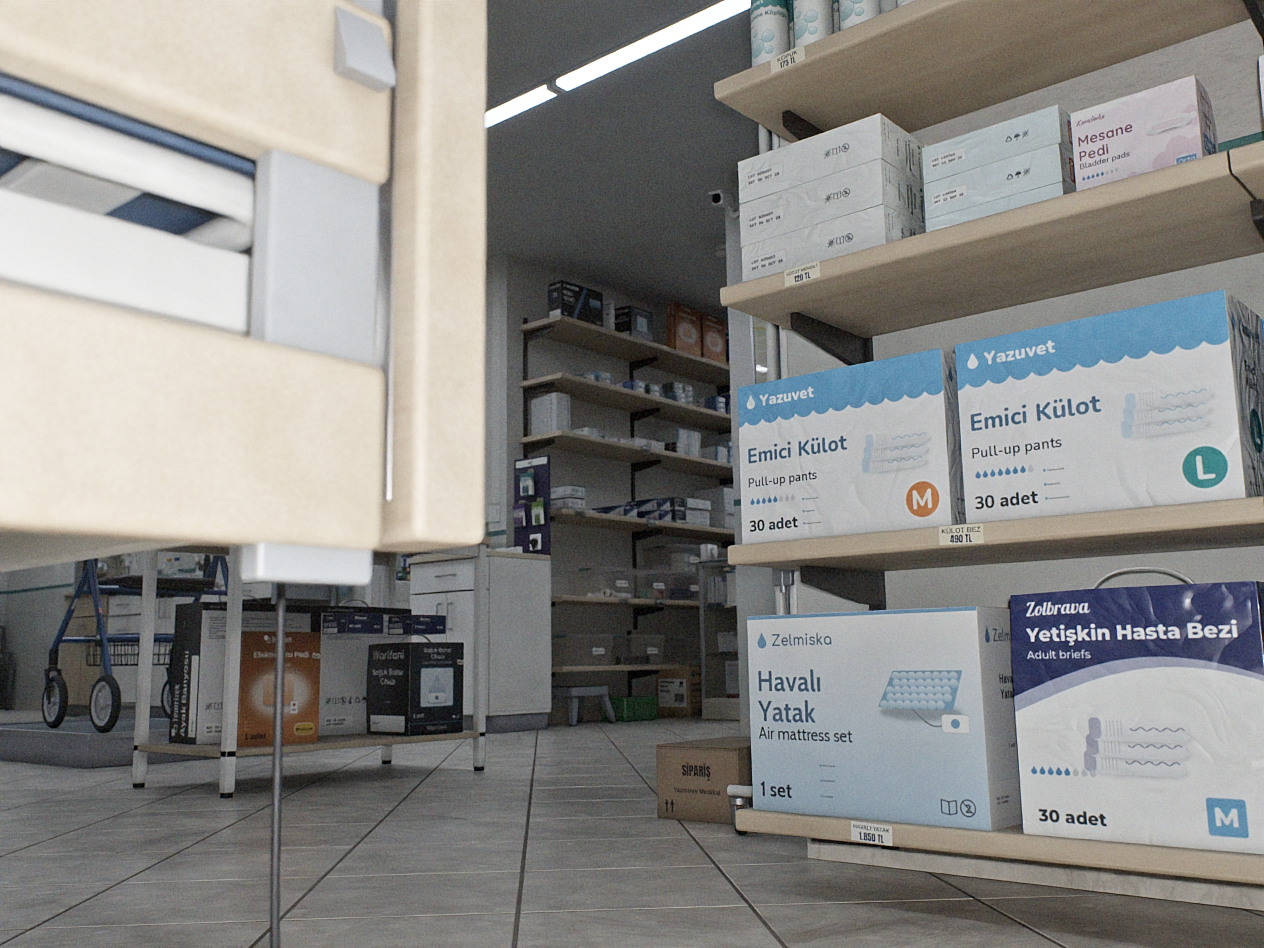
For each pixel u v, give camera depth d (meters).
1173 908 1.543
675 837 2.223
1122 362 1.392
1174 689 1.314
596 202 5.869
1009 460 1.473
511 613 5.761
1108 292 1.742
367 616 3.487
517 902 1.645
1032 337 1.471
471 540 0.563
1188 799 1.292
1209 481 1.312
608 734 5.380
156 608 7.730
